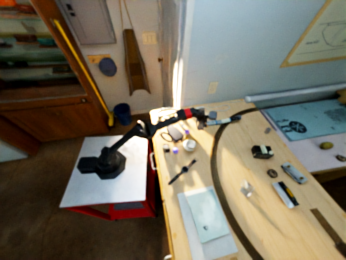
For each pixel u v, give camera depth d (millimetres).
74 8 1305
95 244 1505
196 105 1277
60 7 1356
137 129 783
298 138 1260
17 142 1845
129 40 1658
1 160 1941
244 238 717
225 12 769
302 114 1436
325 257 700
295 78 1286
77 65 1499
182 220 755
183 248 689
